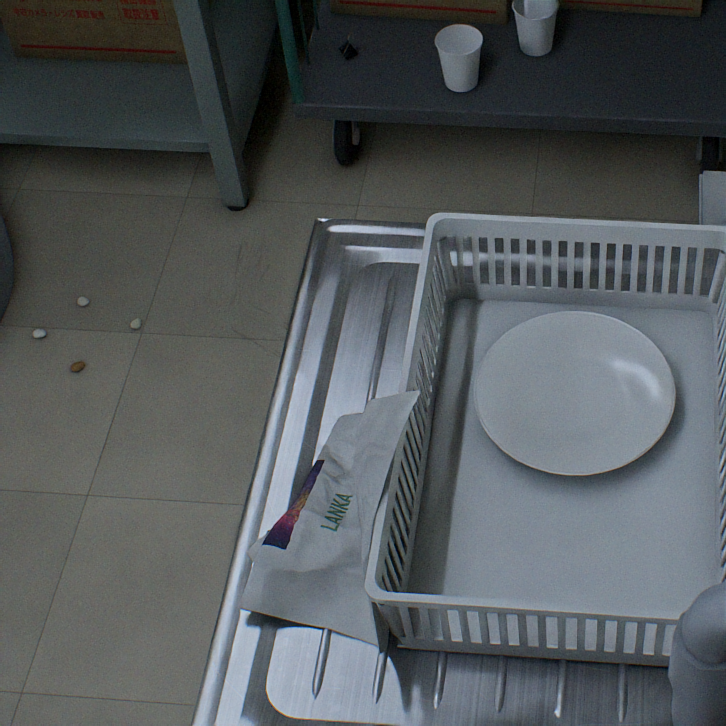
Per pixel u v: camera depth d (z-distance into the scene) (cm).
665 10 255.0
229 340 229.5
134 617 196.9
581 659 106.5
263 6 267.5
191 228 246.4
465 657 107.2
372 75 246.1
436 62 248.2
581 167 254.8
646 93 241.8
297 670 106.8
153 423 218.8
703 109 238.9
